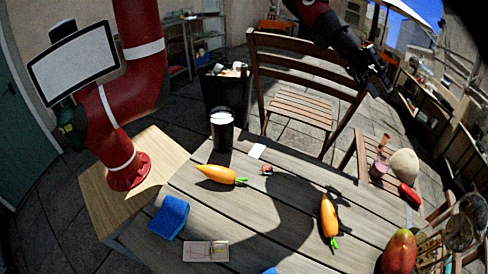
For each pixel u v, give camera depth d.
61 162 1.418
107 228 0.534
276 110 0.835
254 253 0.376
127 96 0.368
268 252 0.375
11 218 1.002
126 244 0.395
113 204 0.591
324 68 0.447
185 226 0.423
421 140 1.444
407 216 0.372
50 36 0.191
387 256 0.271
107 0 0.971
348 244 0.362
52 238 0.923
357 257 0.338
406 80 2.265
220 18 2.872
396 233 0.275
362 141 0.730
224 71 1.115
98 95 0.336
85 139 0.397
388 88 0.227
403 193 0.513
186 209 0.425
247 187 0.481
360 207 0.418
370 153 0.680
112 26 1.264
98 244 0.922
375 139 0.744
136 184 0.629
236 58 2.802
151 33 0.288
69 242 0.917
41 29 0.603
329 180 0.480
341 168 0.998
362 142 0.726
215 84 1.122
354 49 0.243
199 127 1.519
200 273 0.355
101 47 0.309
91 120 0.348
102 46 0.309
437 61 2.349
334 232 0.353
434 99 0.860
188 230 0.416
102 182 0.656
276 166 0.526
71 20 0.201
